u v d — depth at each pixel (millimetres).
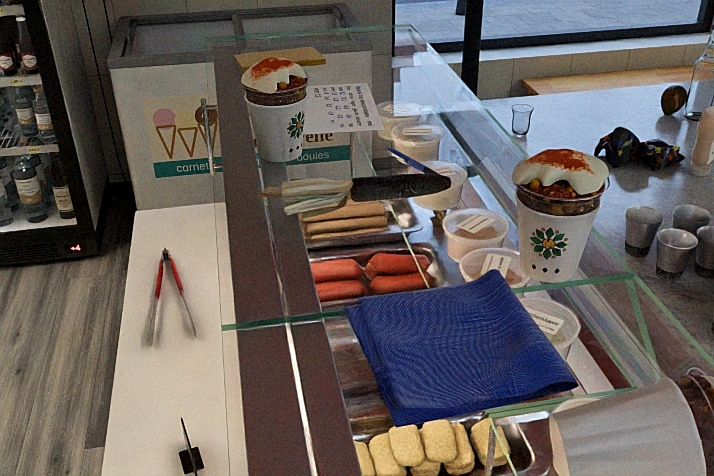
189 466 1105
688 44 3902
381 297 777
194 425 1180
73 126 2977
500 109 2430
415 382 669
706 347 1417
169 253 1607
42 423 2423
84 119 3220
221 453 1130
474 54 3290
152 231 1685
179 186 3074
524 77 3821
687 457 520
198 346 1343
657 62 3922
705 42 3919
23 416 2451
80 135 3095
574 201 739
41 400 2513
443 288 789
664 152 2058
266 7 3396
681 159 2071
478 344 714
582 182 738
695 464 520
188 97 2888
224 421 1186
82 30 3299
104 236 3404
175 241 1648
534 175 759
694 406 531
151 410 1209
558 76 3809
